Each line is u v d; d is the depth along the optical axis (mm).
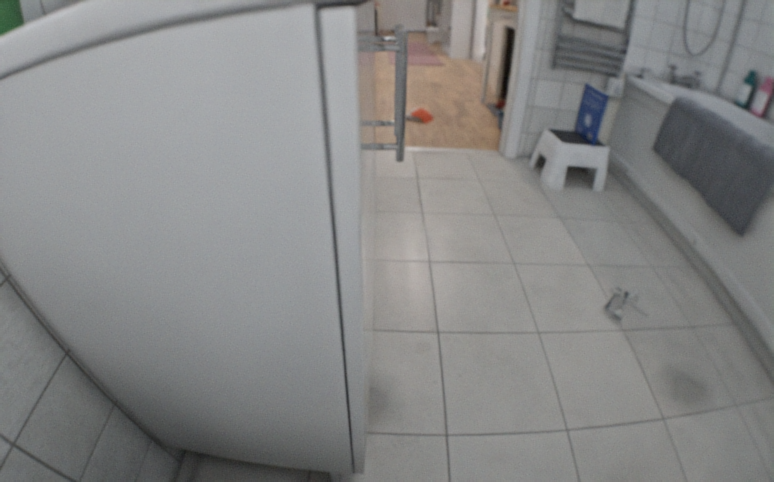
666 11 1158
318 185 226
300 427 480
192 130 208
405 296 1097
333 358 351
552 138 1519
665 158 1181
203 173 228
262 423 488
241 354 367
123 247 283
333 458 559
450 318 1018
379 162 1823
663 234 1252
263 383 404
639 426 683
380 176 1703
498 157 1833
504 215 1405
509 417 766
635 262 1134
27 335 360
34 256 309
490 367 879
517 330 962
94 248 288
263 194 235
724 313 891
